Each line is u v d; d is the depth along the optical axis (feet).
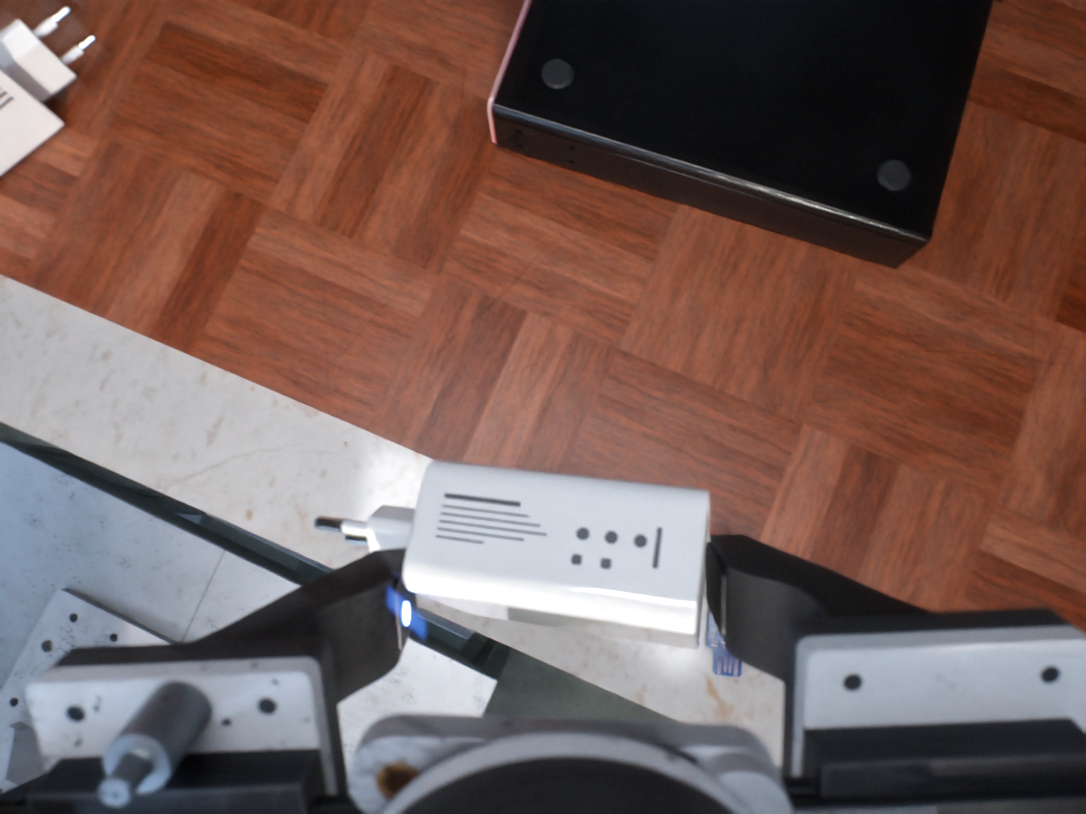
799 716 0.379
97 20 1.232
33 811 0.357
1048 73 1.206
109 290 1.158
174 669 0.375
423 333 1.144
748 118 1.071
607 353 1.137
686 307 1.148
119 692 0.371
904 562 1.085
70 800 0.355
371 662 0.544
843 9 1.098
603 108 1.074
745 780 0.297
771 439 1.114
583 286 1.154
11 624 1.900
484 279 1.157
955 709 0.372
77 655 0.393
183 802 0.355
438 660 1.879
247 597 1.907
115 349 1.151
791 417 1.120
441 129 1.197
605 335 1.142
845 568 1.084
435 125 1.198
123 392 1.140
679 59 1.086
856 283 1.152
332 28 1.227
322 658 0.388
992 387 1.125
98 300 1.156
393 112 1.203
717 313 1.146
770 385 1.128
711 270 1.157
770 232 1.166
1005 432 1.114
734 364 1.133
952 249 1.160
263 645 0.394
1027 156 1.183
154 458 1.124
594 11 1.099
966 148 1.186
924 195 1.052
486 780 0.272
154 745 0.330
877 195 1.052
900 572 1.082
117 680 0.369
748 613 0.538
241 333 1.146
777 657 0.528
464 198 1.178
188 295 1.156
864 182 1.055
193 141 1.197
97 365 1.147
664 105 1.075
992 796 0.350
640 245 1.164
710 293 1.151
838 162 1.060
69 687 0.370
